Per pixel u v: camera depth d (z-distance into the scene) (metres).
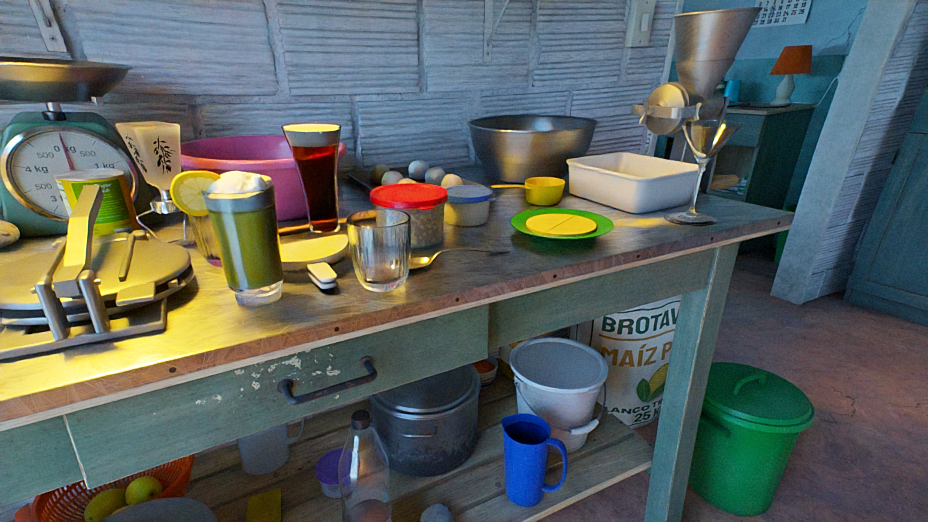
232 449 1.259
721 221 0.913
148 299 0.557
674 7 1.550
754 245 3.132
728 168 3.341
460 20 1.256
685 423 1.119
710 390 1.344
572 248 0.798
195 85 1.052
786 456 1.323
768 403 1.303
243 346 0.545
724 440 1.324
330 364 0.636
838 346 2.179
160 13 0.992
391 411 1.099
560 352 1.272
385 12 1.167
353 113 1.216
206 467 1.210
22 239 0.829
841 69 2.758
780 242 2.906
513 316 0.784
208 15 1.024
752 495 1.363
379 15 1.165
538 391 1.160
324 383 0.642
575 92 1.488
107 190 0.776
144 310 0.588
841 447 1.651
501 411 1.370
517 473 1.058
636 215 0.955
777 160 2.930
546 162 1.137
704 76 1.007
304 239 0.840
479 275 0.702
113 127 1.015
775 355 2.109
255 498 1.086
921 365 2.067
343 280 0.687
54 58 0.951
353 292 0.652
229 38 1.051
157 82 1.023
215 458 1.235
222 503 1.123
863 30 2.147
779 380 1.391
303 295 0.645
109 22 0.968
